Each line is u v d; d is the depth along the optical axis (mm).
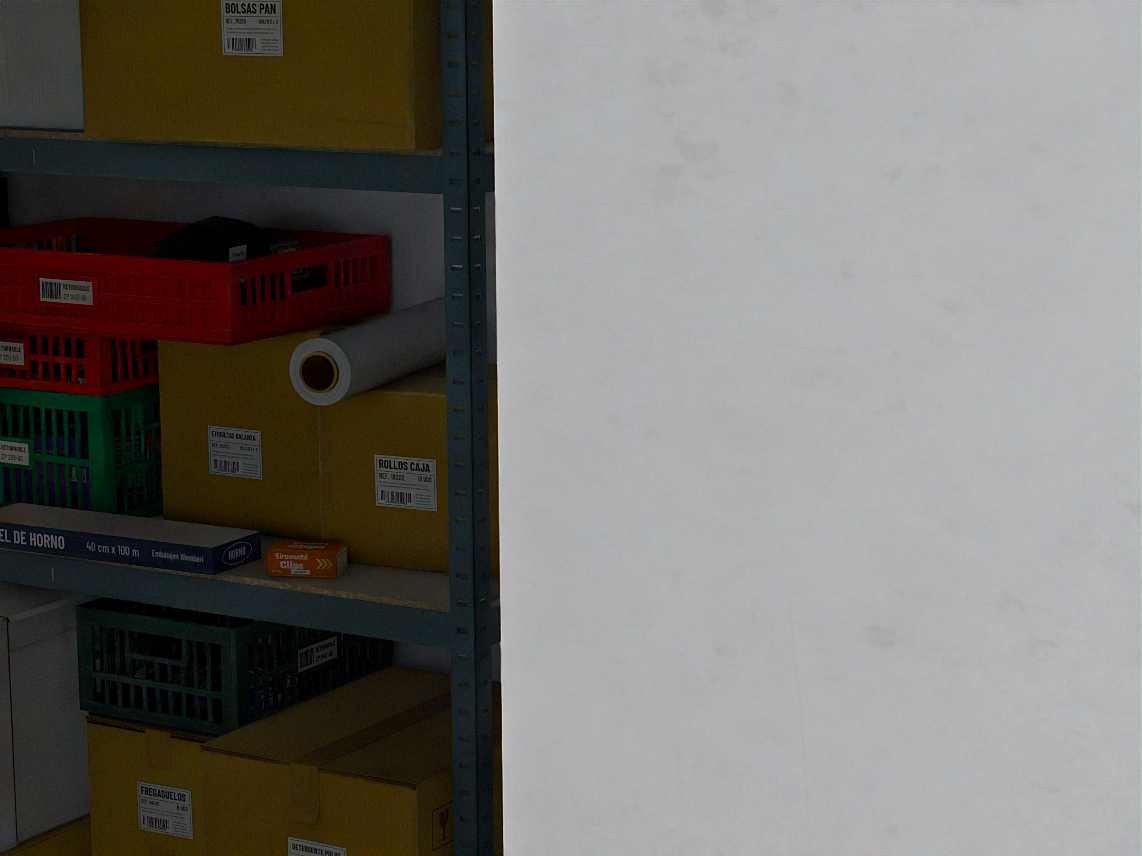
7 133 3977
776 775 854
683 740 869
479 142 3590
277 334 3983
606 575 874
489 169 3627
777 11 812
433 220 4166
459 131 3570
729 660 856
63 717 4145
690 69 829
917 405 809
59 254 4011
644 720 876
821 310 820
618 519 868
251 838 3845
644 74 838
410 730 3930
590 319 862
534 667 894
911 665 824
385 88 3549
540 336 872
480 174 3599
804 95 811
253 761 3820
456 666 3711
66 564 4051
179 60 3714
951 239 795
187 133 3727
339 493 3949
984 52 781
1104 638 791
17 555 4099
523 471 884
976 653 812
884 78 797
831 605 834
